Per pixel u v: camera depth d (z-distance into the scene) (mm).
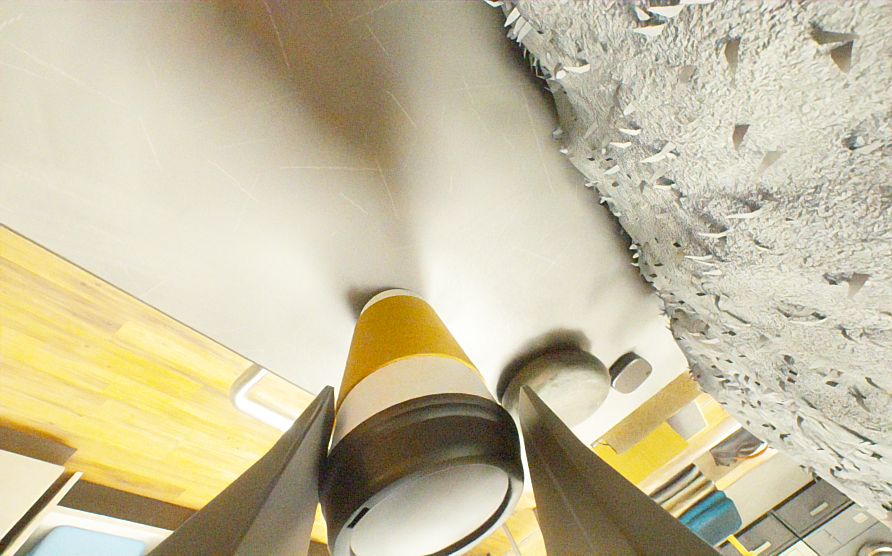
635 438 1190
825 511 3024
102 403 919
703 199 64
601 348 235
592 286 206
